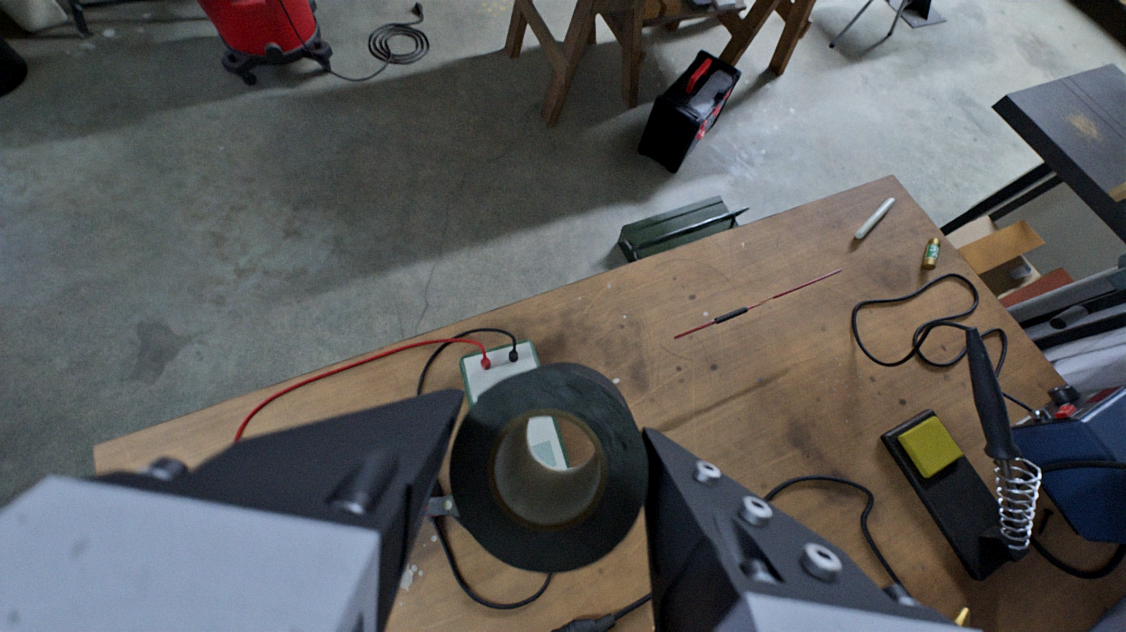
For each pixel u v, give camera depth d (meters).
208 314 1.297
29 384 1.160
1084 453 0.433
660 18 1.679
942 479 0.460
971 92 2.277
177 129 1.537
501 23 1.992
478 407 0.107
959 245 1.457
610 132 1.811
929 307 0.565
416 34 1.882
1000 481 0.481
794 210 0.600
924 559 0.437
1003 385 0.532
